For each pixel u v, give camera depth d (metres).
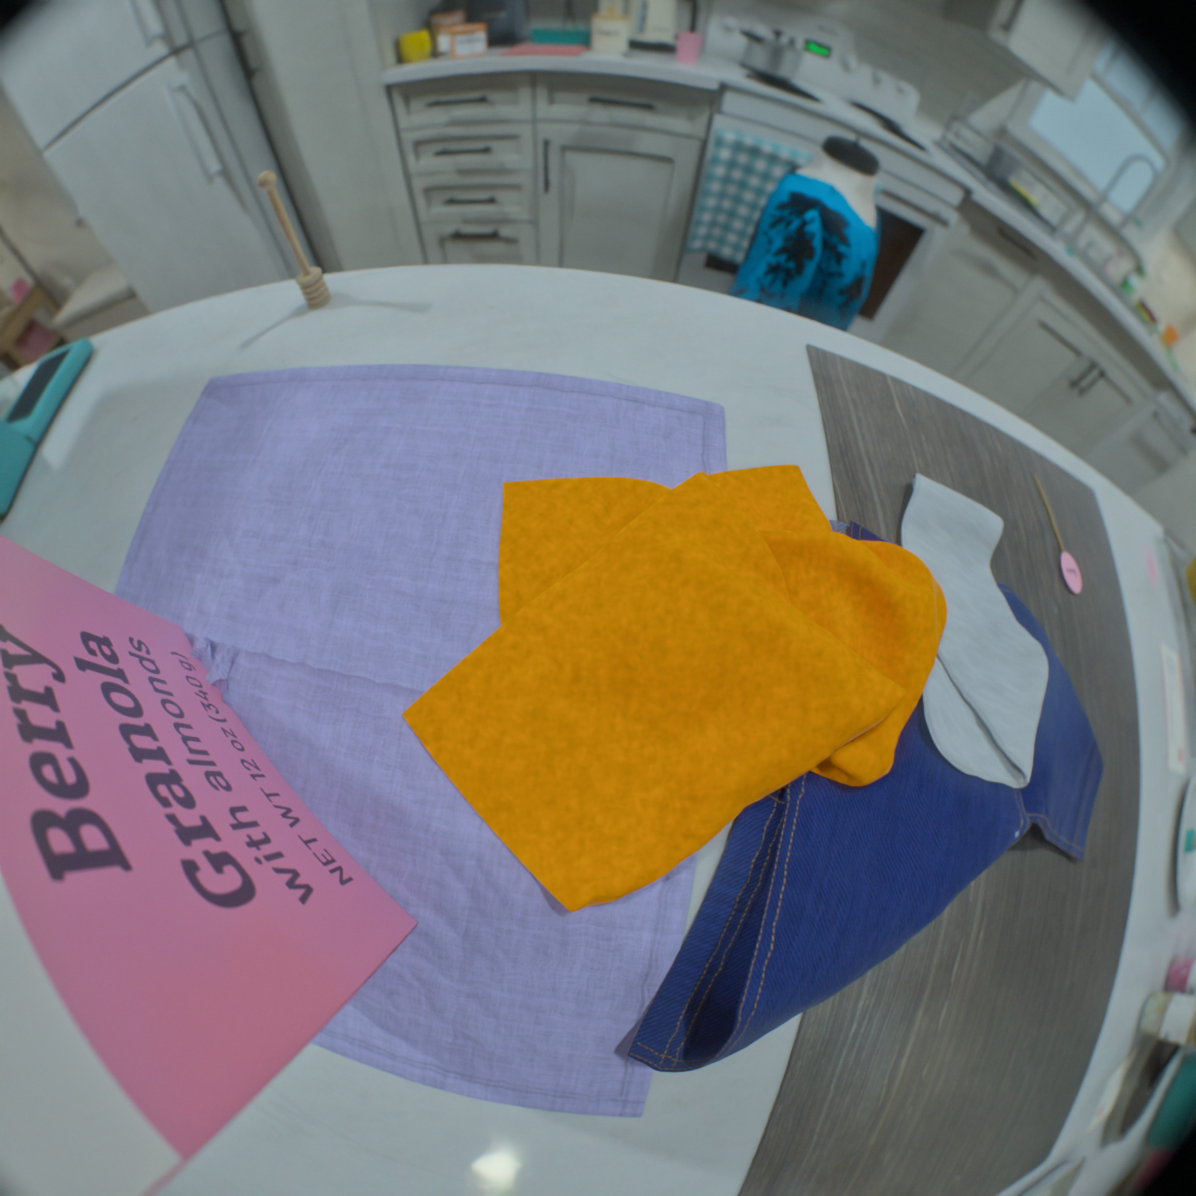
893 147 0.564
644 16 0.552
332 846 0.160
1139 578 0.213
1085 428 1.011
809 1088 0.131
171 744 0.118
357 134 0.775
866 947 0.136
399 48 0.574
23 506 0.224
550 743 0.179
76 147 0.377
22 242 0.926
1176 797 0.151
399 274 0.268
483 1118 0.133
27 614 0.081
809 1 0.435
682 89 0.627
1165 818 0.148
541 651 0.188
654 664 0.176
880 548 0.189
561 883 0.161
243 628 0.193
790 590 0.190
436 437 0.222
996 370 1.054
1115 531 0.225
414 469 0.216
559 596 0.194
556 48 0.609
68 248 1.159
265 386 0.237
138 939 0.054
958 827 0.151
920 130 0.697
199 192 0.717
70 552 0.209
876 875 0.150
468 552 0.204
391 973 0.153
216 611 0.196
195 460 0.223
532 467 0.216
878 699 0.153
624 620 0.180
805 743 0.158
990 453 0.231
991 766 0.160
